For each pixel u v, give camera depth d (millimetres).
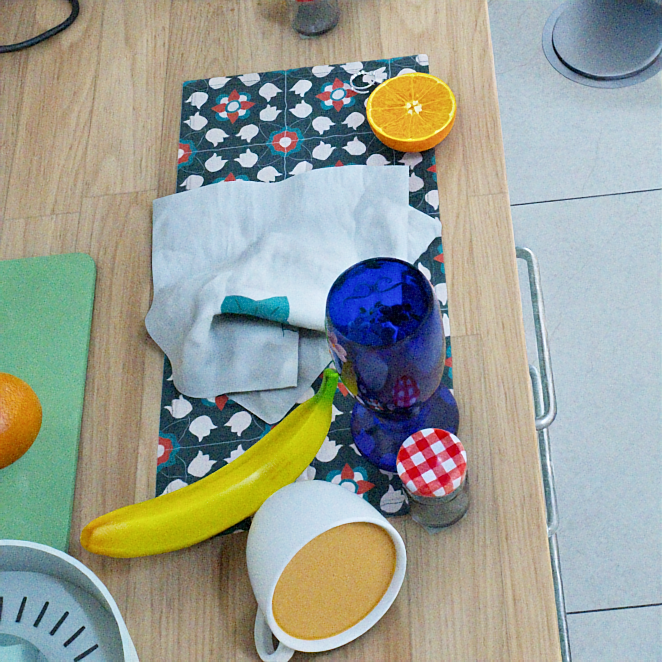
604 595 1909
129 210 1281
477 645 1016
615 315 2168
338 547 992
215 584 1061
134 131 1337
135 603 1058
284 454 1078
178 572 1070
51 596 895
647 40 2484
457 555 1057
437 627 1026
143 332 1201
